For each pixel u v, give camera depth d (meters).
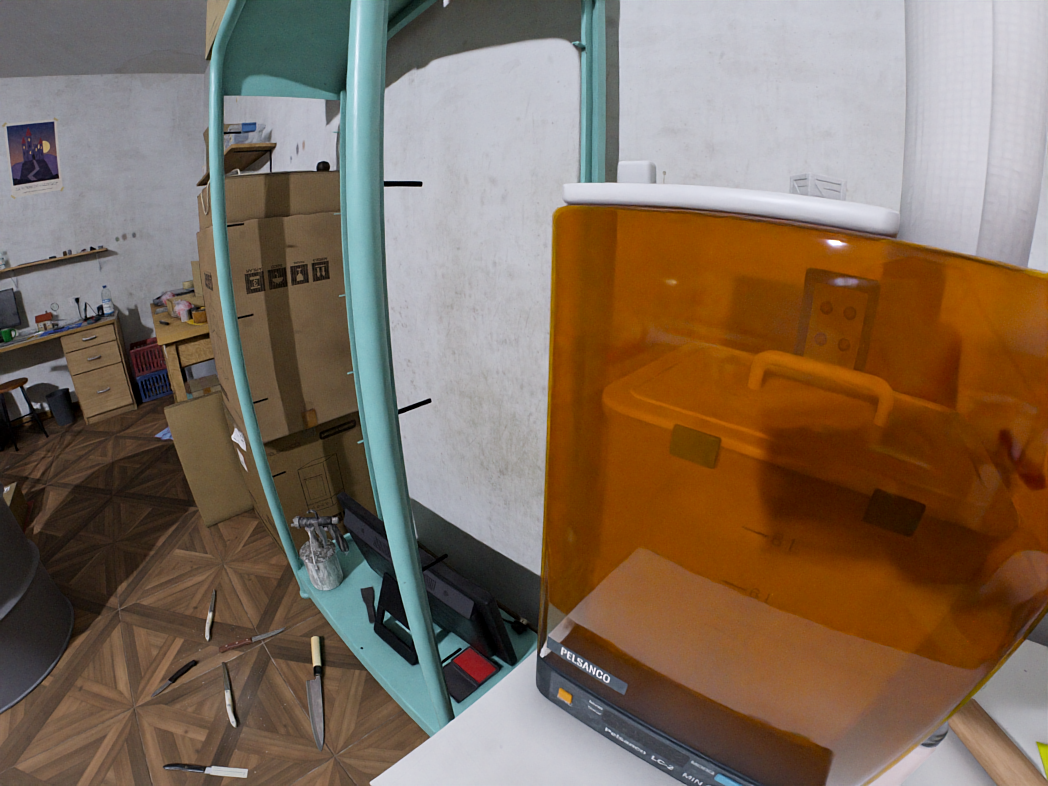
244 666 0.979
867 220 0.134
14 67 1.405
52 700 0.655
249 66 0.775
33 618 0.732
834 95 0.400
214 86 0.718
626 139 0.626
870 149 0.395
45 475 1.662
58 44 1.425
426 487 1.358
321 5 0.671
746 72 0.465
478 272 0.937
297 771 0.721
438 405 1.177
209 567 1.334
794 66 0.419
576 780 0.298
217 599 1.199
